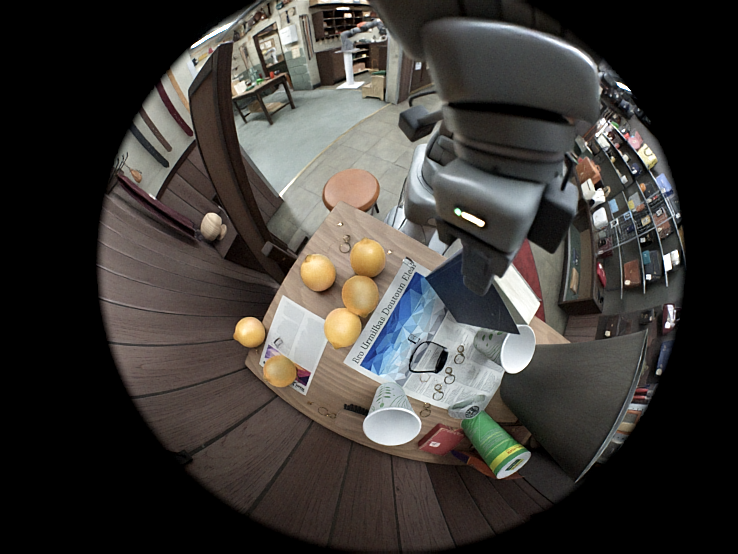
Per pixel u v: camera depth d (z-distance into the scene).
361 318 0.302
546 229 0.066
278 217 1.296
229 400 0.136
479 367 0.282
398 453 0.220
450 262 0.200
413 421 0.183
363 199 0.858
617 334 0.398
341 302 0.307
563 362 0.152
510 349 0.241
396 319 0.303
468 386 0.271
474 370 0.281
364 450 0.211
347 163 1.466
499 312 0.156
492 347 0.221
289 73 1.651
